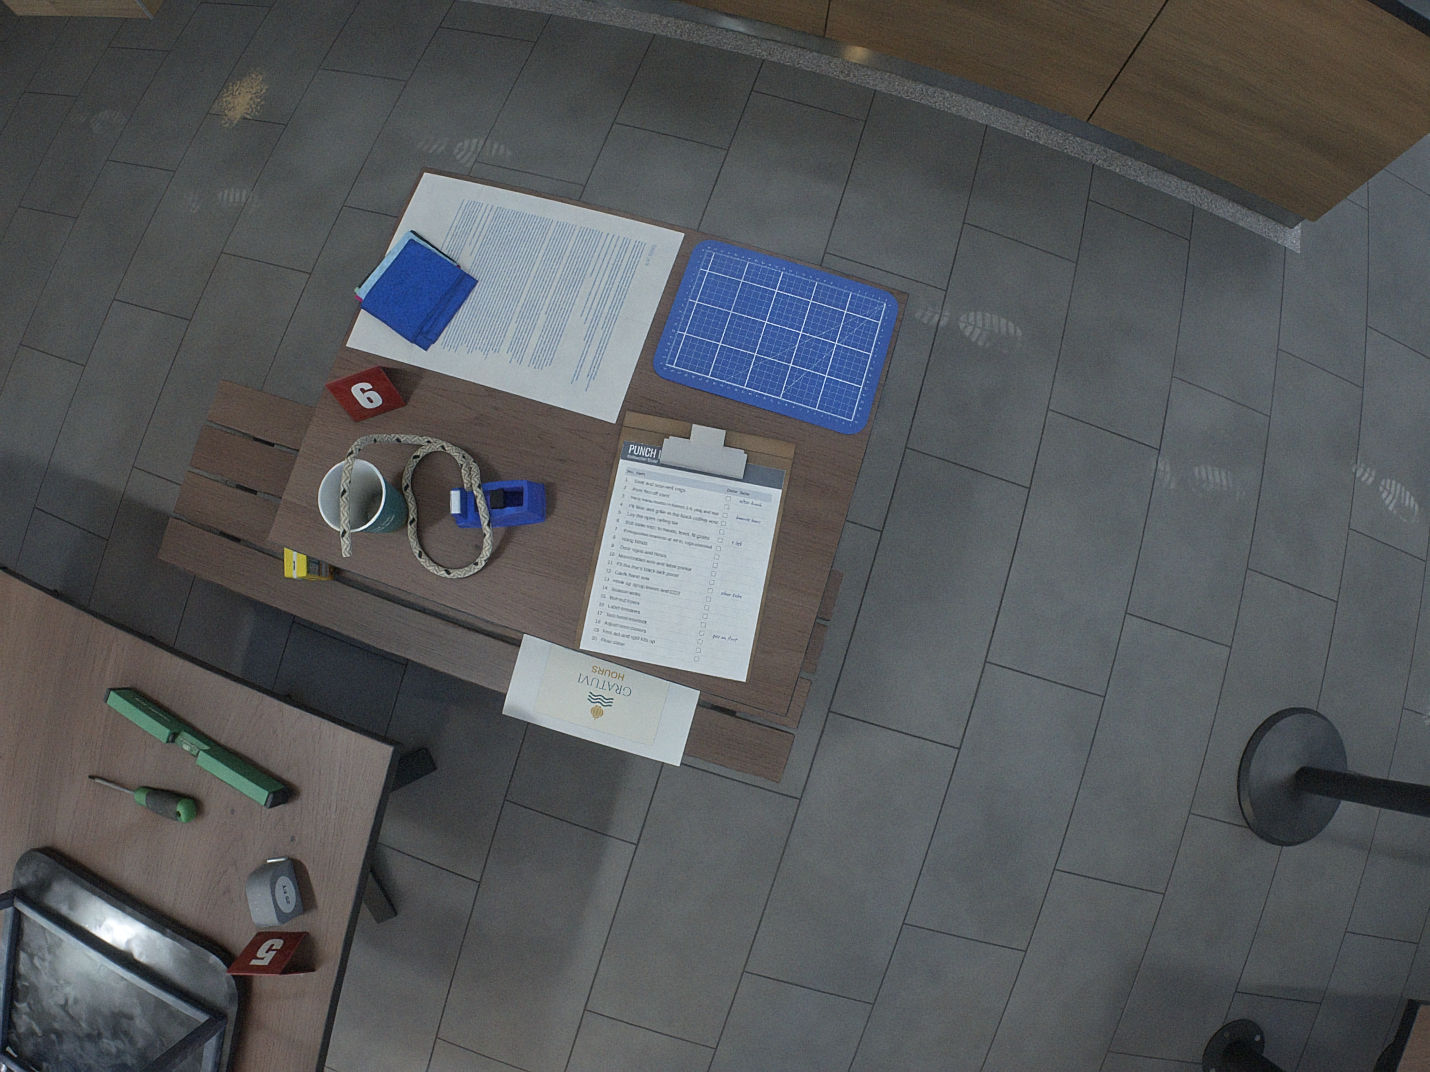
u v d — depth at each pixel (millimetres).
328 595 1324
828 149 1936
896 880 1699
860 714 1749
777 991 1662
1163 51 1517
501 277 1120
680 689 1309
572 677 1308
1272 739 1715
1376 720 1750
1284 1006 1647
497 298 1115
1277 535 1813
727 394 1096
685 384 1098
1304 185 1710
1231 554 1805
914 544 1801
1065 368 1863
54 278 1884
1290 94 1464
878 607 1781
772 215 1907
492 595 1059
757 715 1306
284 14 2004
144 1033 895
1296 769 1690
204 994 906
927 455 1829
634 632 1050
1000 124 1956
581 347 1106
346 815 971
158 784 974
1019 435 1838
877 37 1809
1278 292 1906
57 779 972
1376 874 1693
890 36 1791
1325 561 1805
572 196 1911
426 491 1077
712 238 1131
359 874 961
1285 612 1787
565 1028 1644
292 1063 923
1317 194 1717
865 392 1099
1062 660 1768
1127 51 1562
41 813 965
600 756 1731
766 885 1696
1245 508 1821
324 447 1084
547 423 1091
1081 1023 1649
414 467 1075
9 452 1812
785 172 1925
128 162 1935
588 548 1068
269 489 1349
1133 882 1697
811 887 1696
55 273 1886
